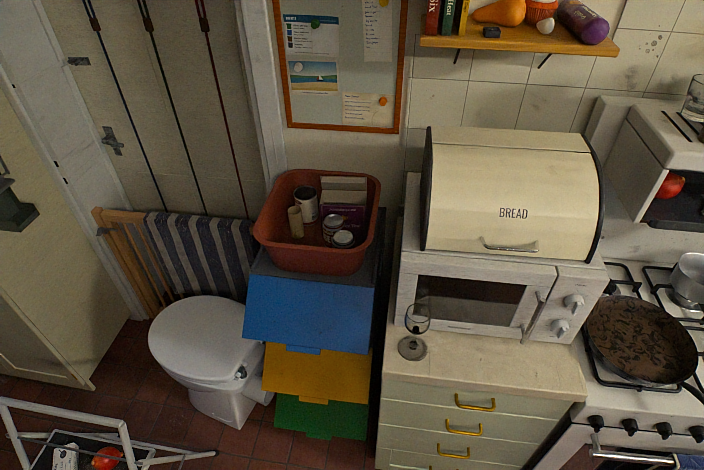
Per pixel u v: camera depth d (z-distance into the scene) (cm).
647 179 91.3
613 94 107.8
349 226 127.7
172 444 173.8
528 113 115.1
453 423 119.8
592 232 87.0
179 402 187.7
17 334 161.2
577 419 103.2
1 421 180.1
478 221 89.3
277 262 118.0
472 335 108.8
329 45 110.5
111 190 184.9
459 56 107.7
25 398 188.5
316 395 137.2
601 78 105.6
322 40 109.9
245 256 175.8
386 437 133.5
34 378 194.0
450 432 115.9
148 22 134.8
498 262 91.9
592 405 98.1
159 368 200.7
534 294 93.9
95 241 181.2
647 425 100.7
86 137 166.8
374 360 166.7
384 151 131.2
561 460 119.8
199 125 162.6
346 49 110.7
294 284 118.1
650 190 89.8
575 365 101.6
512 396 104.8
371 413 183.3
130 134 170.4
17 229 136.3
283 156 135.9
